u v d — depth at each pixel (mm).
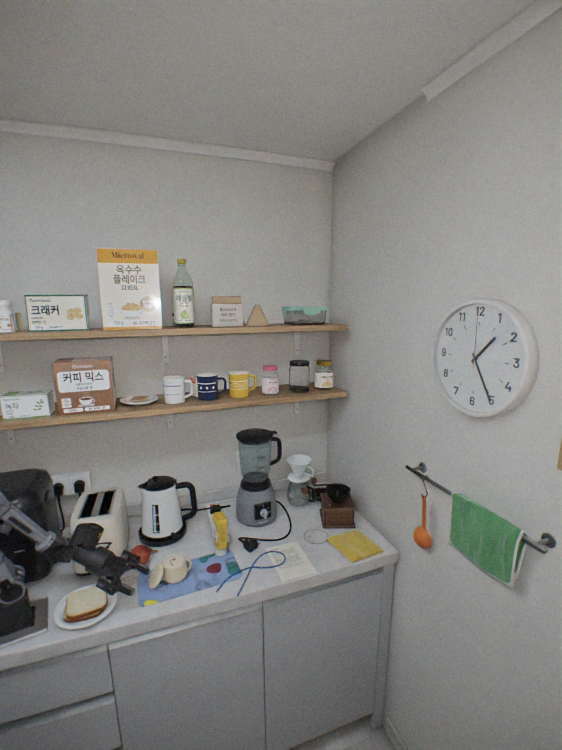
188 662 1120
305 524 1487
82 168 1281
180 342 1505
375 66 928
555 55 711
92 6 725
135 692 1076
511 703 910
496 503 925
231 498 1694
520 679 883
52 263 1302
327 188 1601
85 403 1234
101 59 889
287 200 1551
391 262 1258
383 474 1390
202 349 1540
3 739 965
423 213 1097
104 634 991
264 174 1499
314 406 1772
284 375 1689
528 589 853
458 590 1064
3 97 1038
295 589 1185
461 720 1078
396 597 1360
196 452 1611
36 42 821
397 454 1300
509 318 817
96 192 1309
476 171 911
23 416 1177
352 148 1427
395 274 1242
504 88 820
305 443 1791
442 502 1106
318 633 1280
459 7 732
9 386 1323
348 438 1625
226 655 1164
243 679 1204
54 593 1118
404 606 1316
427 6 732
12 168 1212
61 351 1362
